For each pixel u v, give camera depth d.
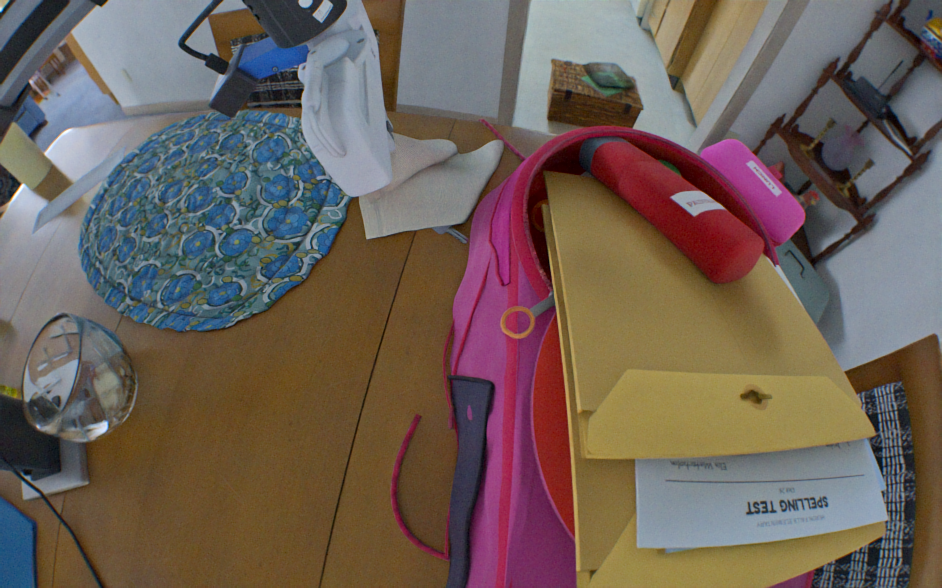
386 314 0.339
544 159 0.311
